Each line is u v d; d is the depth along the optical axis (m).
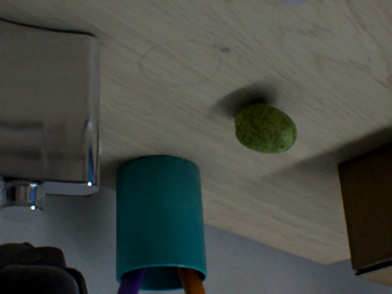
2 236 0.624
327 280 0.994
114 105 0.566
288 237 0.854
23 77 0.449
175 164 0.644
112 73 0.525
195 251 0.617
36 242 0.649
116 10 0.460
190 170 0.652
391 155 0.635
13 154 0.424
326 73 0.534
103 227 0.717
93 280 0.683
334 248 0.898
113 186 0.704
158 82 0.538
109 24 0.473
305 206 0.768
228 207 0.762
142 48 0.499
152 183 0.633
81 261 0.681
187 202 0.633
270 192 0.730
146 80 0.535
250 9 0.463
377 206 0.630
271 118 0.539
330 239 0.867
